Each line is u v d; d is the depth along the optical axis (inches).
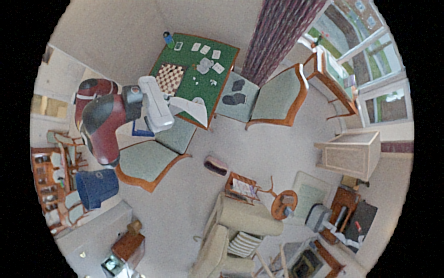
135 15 20.64
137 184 20.56
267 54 33.89
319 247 46.55
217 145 60.64
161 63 33.98
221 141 60.73
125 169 20.62
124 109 8.55
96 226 24.73
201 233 58.37
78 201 35.94
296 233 58.41
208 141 60.68
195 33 41.64
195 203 59.25
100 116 6.25
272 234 34.84
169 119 13.07
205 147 60.55
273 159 60.57
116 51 22.39
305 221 57.94
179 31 42.05
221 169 60.05
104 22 11.66
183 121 40.88
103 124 6.75
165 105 13.41
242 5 22.50
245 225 34.95
